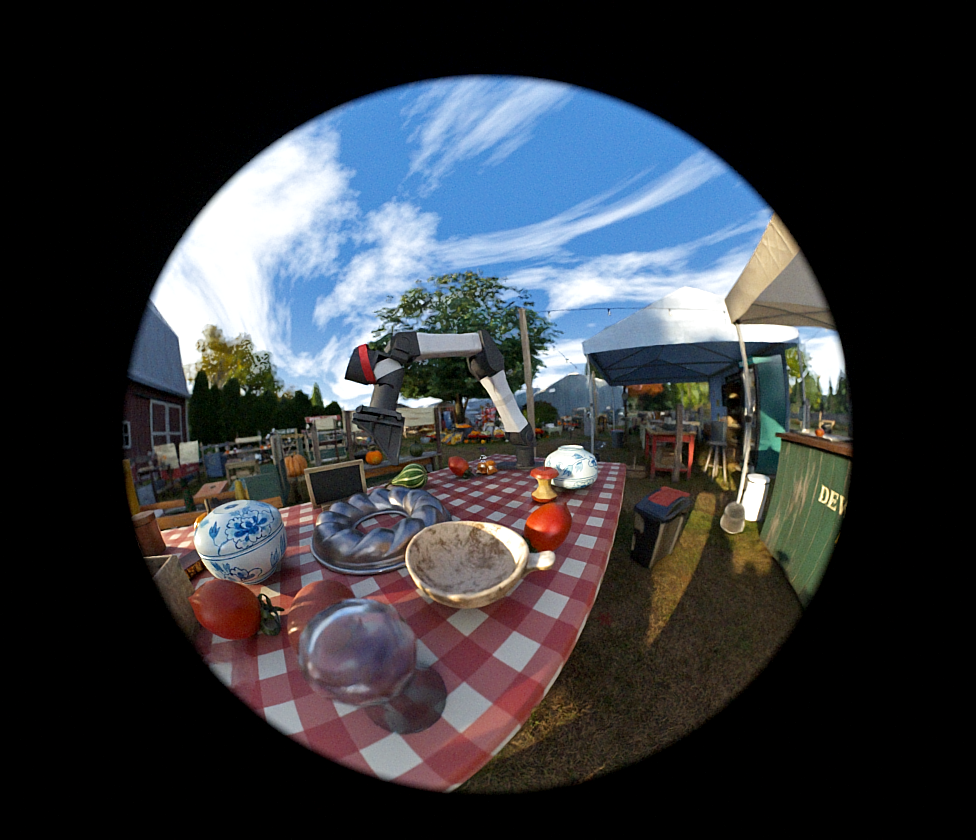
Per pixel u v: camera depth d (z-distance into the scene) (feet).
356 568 0.585
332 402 35.004
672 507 2.754
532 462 2.133
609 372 16.389
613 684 0.971
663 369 16.113
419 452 8.265
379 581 0.561
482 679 0.239
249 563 0.299
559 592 0.504
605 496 1.191
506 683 0.225
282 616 0.267
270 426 23.619
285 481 4.549
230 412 17.171
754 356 3.926
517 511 1.150
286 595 0.355
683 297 5.130
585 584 0.514
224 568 0.212
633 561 3.311
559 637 0.337
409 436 48.779
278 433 14.086
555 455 1.431
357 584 0.522
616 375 18.388
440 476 2.019
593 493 1.273
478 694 0.199
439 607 0.473
